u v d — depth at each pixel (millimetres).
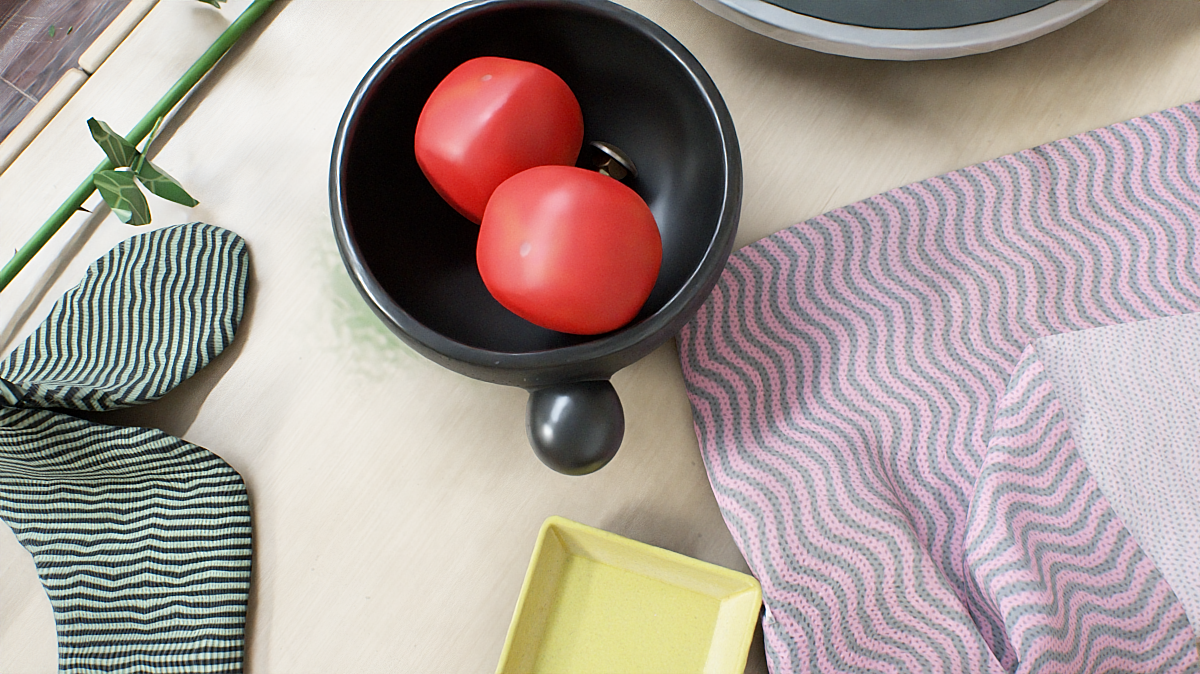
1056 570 309
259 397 343
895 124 368
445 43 318
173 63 378
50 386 306
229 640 314
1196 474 330
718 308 340
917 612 302
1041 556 309
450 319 324
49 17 1407
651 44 306
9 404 293
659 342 286
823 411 334
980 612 312
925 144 366
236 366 346
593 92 344
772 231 357
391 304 279
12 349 348
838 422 332
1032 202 358
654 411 340
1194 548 321
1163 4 380
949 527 327
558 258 259
